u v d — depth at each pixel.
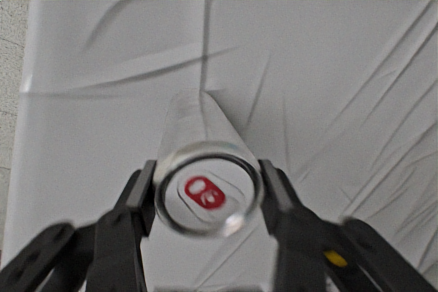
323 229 0.077
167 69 0.200
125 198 0.090
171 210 0.094
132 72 0.195
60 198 0.239
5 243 0.247
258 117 0.240
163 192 0.093
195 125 0.105
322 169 0.292
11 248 0.251
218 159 0.086
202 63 0.203
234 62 0.208
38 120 0.191
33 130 0.194
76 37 0.169
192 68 0.204
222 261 0.349
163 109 0.218
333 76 0.232
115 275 0.052
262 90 0.226
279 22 0.198
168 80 0.206
